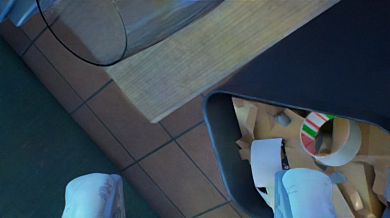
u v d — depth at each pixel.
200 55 0.749
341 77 1.415
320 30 1.555
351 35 1.517
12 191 2.623
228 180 1.609
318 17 1.596
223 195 2.556
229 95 1.558
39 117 2.745
